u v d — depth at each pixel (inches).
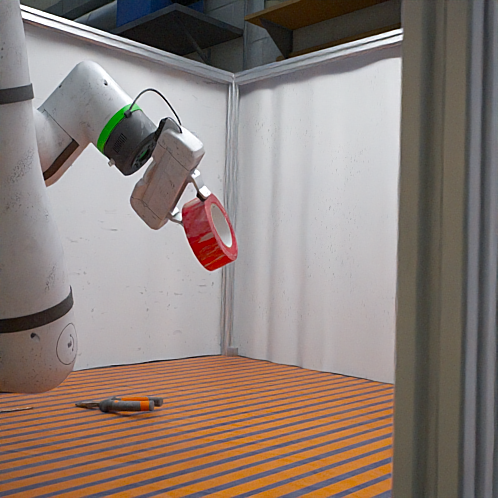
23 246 29.93
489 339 9.75
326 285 75.08
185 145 42.16
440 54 9.87
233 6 133.97
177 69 80.70
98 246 72.76
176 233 80.62
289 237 79.51
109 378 66.17
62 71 69.30
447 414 9.31
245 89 86.47
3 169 29.13
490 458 9.79
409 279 9.83
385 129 69.86
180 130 42.65
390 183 69.25
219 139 85.98
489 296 9.74
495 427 8.85
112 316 74.32
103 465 38.44
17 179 29.55
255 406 55.51
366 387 65.86
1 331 30.46
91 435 44.81
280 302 79.88
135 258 76.20
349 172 73.82
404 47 10.03
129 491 34.29
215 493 34.42
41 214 30.62
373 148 71.16
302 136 78.90
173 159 43.22
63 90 44.44
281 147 80.79
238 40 132.41
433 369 9.78
